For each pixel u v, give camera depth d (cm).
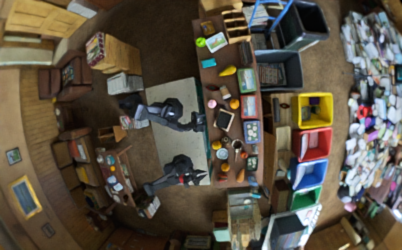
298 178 110.2
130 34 180.6
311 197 119.7
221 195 212.7
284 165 114.0
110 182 193.2
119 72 162.3
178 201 232.8
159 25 169.9
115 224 311.8
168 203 239.0
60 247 123.6
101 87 212.6
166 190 231.8
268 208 202.9
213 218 204.7
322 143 106.4
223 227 184.4
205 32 94.3
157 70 186.8
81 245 179.8
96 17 182.5
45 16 92.7
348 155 144.5
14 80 84.9
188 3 154.2
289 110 115.8
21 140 111.2
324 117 99.4
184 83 109.4
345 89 133.1
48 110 179.9
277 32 127.9
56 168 188.3
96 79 211.5
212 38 90.8
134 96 183.6
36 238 78.1
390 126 72.5
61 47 217.8
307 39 92.3
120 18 176.1
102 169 191.5
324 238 167.2
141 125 188.1
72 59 166.0
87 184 232.2
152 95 116.9
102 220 271.1
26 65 106.6
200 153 120.3
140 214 198.9
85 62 183.7
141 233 263.4
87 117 235.9
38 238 82.9
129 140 223.1
